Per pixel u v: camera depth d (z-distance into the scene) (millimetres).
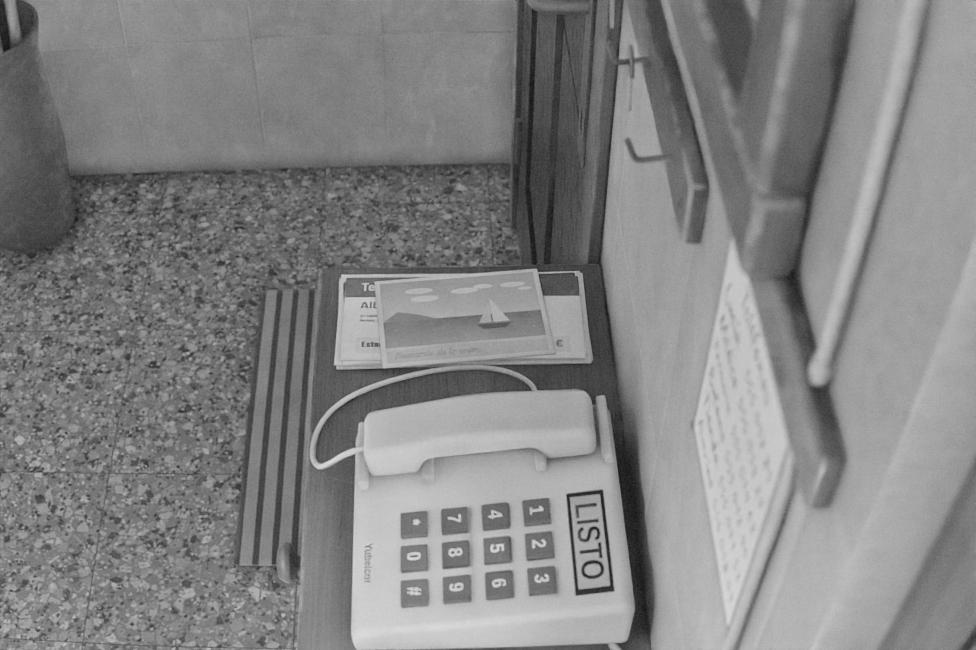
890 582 464
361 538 944
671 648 830
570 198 1513
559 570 901
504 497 952
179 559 1964
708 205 705
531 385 1085
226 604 1907
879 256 421
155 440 2132
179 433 2143
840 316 454
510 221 2508
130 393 2205
